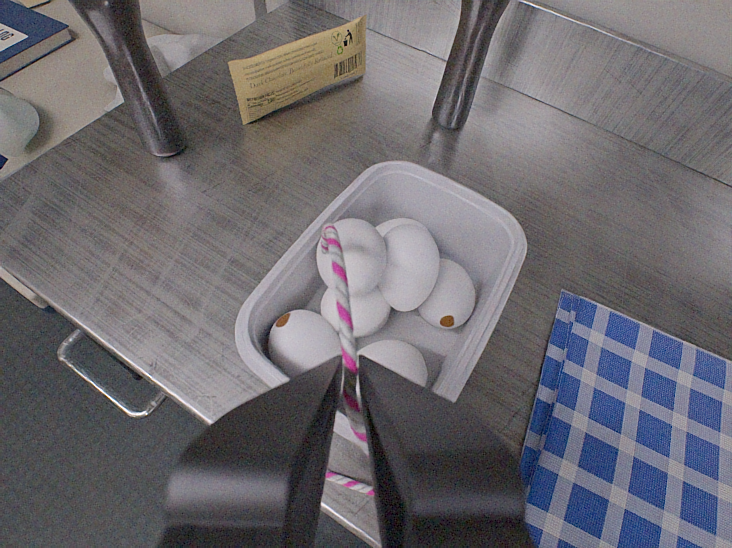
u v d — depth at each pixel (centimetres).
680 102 38.1
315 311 29.5
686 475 25.1
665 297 32.9
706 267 35.0
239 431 7.6
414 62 47.4
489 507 6.5
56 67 64.7
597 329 30.0
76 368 36.0
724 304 33.1
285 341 22.9
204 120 39.1
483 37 33.3
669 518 23.7
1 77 62.0
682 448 26.0
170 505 6.3
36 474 97.5
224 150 37.2
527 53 42.5
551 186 38.5
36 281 28.8
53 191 33.2
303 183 35.9
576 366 28.2
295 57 37.2
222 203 34.0
